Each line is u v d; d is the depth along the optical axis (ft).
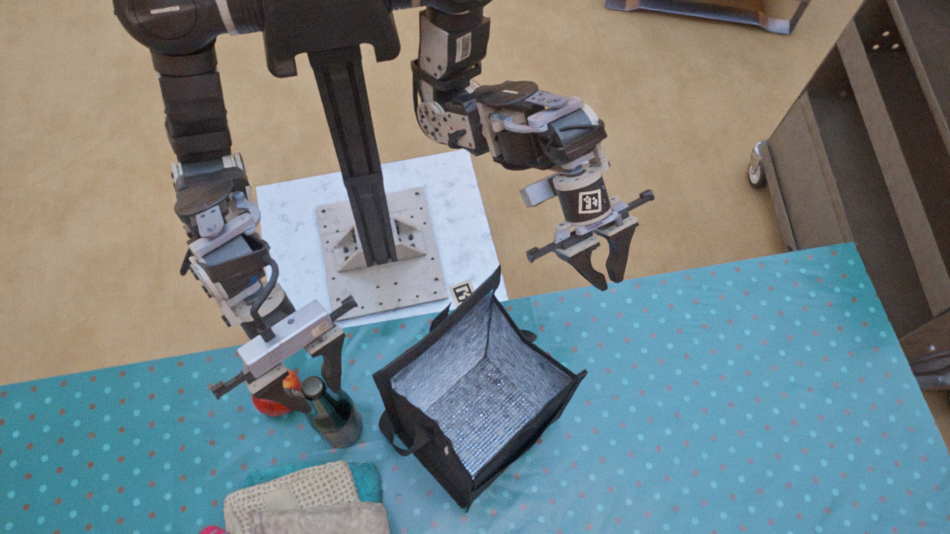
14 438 3.255
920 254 4.329
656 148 6.870
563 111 2.560
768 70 7.302
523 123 2.764
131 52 7.187
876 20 4.958
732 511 3.203
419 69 2.974
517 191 6.632
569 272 6.303
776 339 3.548
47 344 5.909
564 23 7.492
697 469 3.276
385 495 3.193
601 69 7.251
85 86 6.999
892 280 5.053
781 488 3.250
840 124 5.603
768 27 7.499
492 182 6.665
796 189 5.825
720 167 6.799
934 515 3.219
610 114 7.022
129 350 5.906
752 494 3.236
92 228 6.361
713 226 6.532
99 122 6.829
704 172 6.771
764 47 7.426
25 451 3.232
